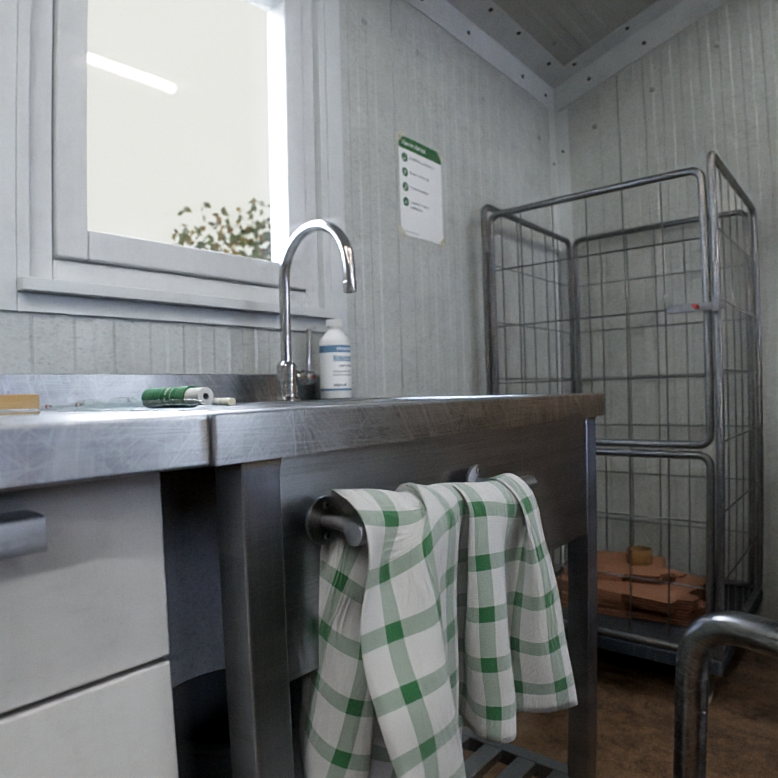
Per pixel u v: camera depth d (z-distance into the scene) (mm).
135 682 457
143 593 464
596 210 2445
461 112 1982
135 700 456
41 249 1001
